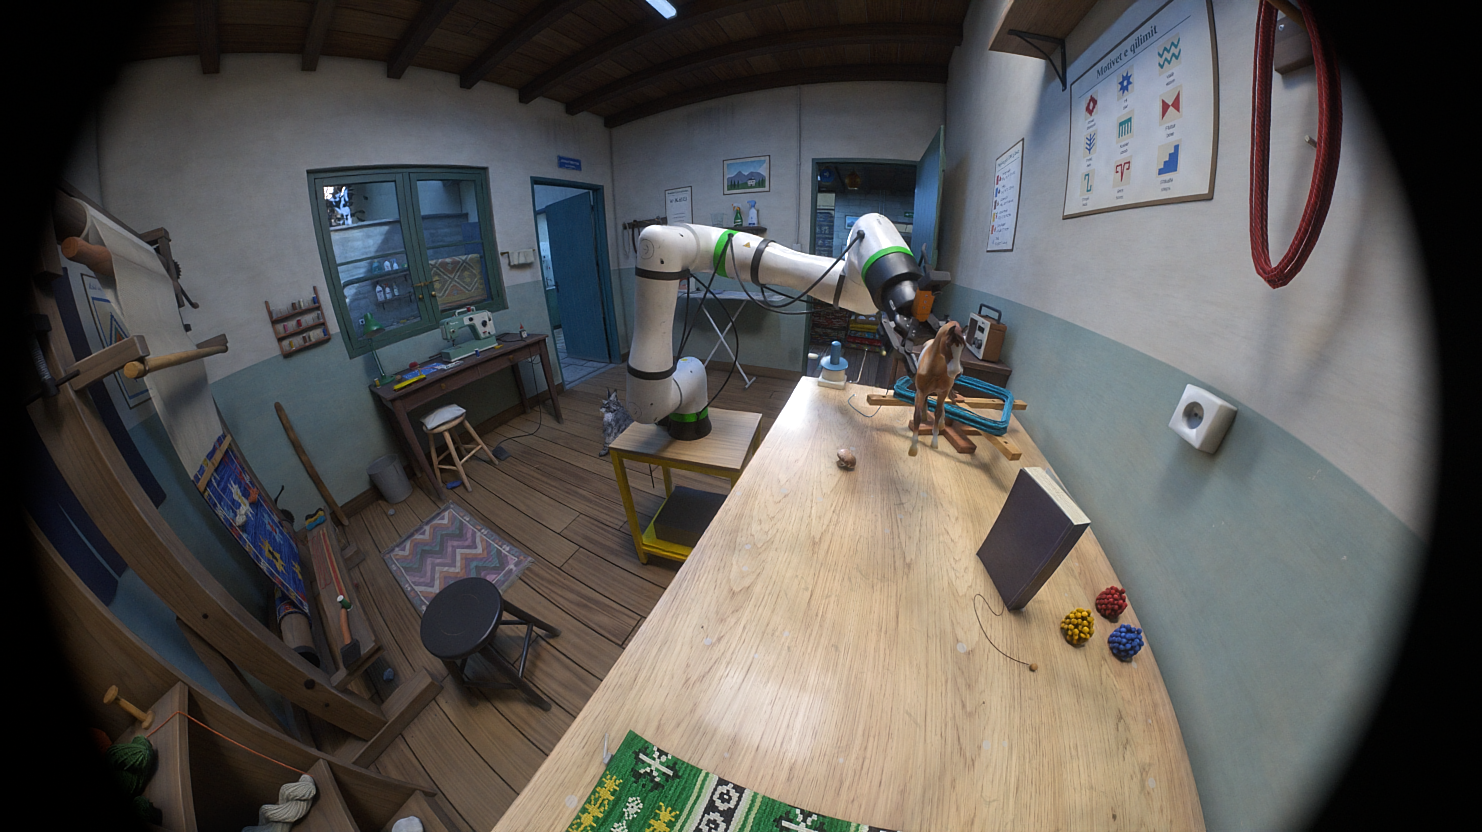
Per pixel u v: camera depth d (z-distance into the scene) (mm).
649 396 801
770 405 2721
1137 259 319
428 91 1107
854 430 777
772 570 431
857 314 4693
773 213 2552
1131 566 285
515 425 2452
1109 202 364
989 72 799
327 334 1105
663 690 282
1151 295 297
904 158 1923
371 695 579
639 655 318
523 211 2167
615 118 2500
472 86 1316
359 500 1384
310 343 1001
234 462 440
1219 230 138
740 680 295
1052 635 271
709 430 1078
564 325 3943
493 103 1546
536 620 890
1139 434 327
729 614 371
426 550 1233
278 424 892
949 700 242
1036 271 723
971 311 1338
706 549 468
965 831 123
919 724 228
